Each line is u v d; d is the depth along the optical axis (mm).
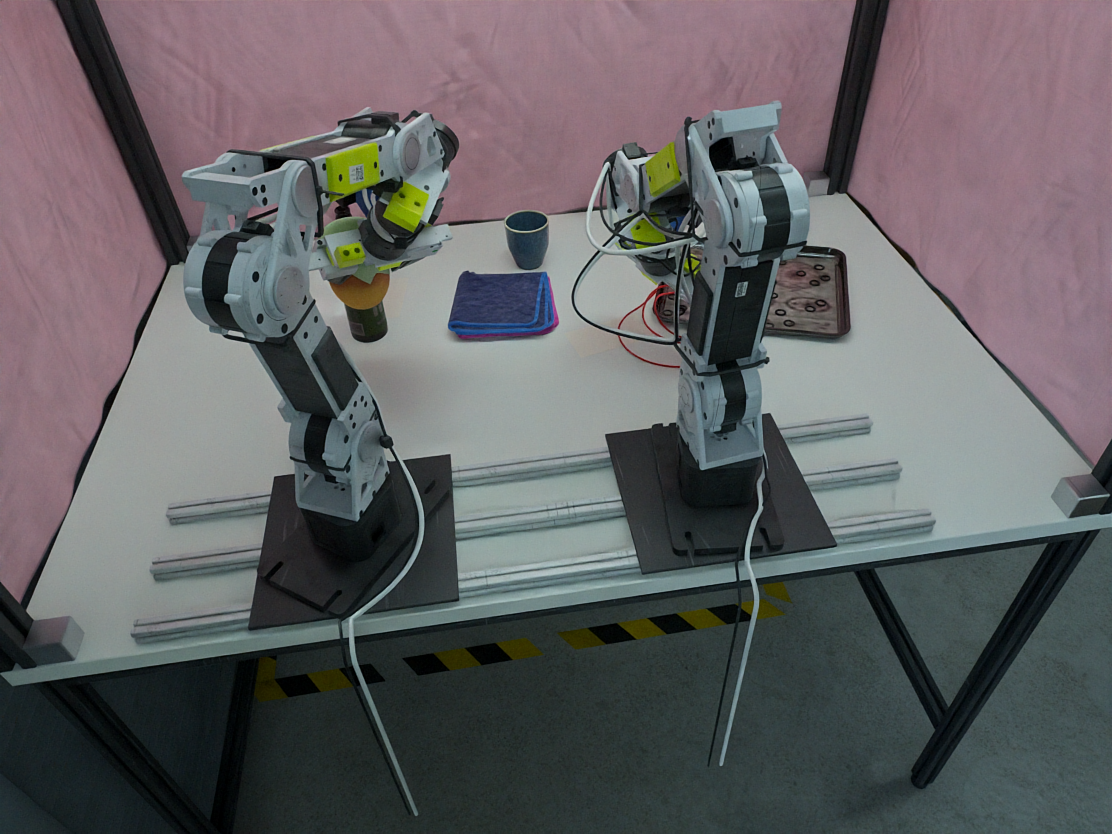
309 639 888
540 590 901
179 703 1439
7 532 906
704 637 1768
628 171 916
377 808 1522
